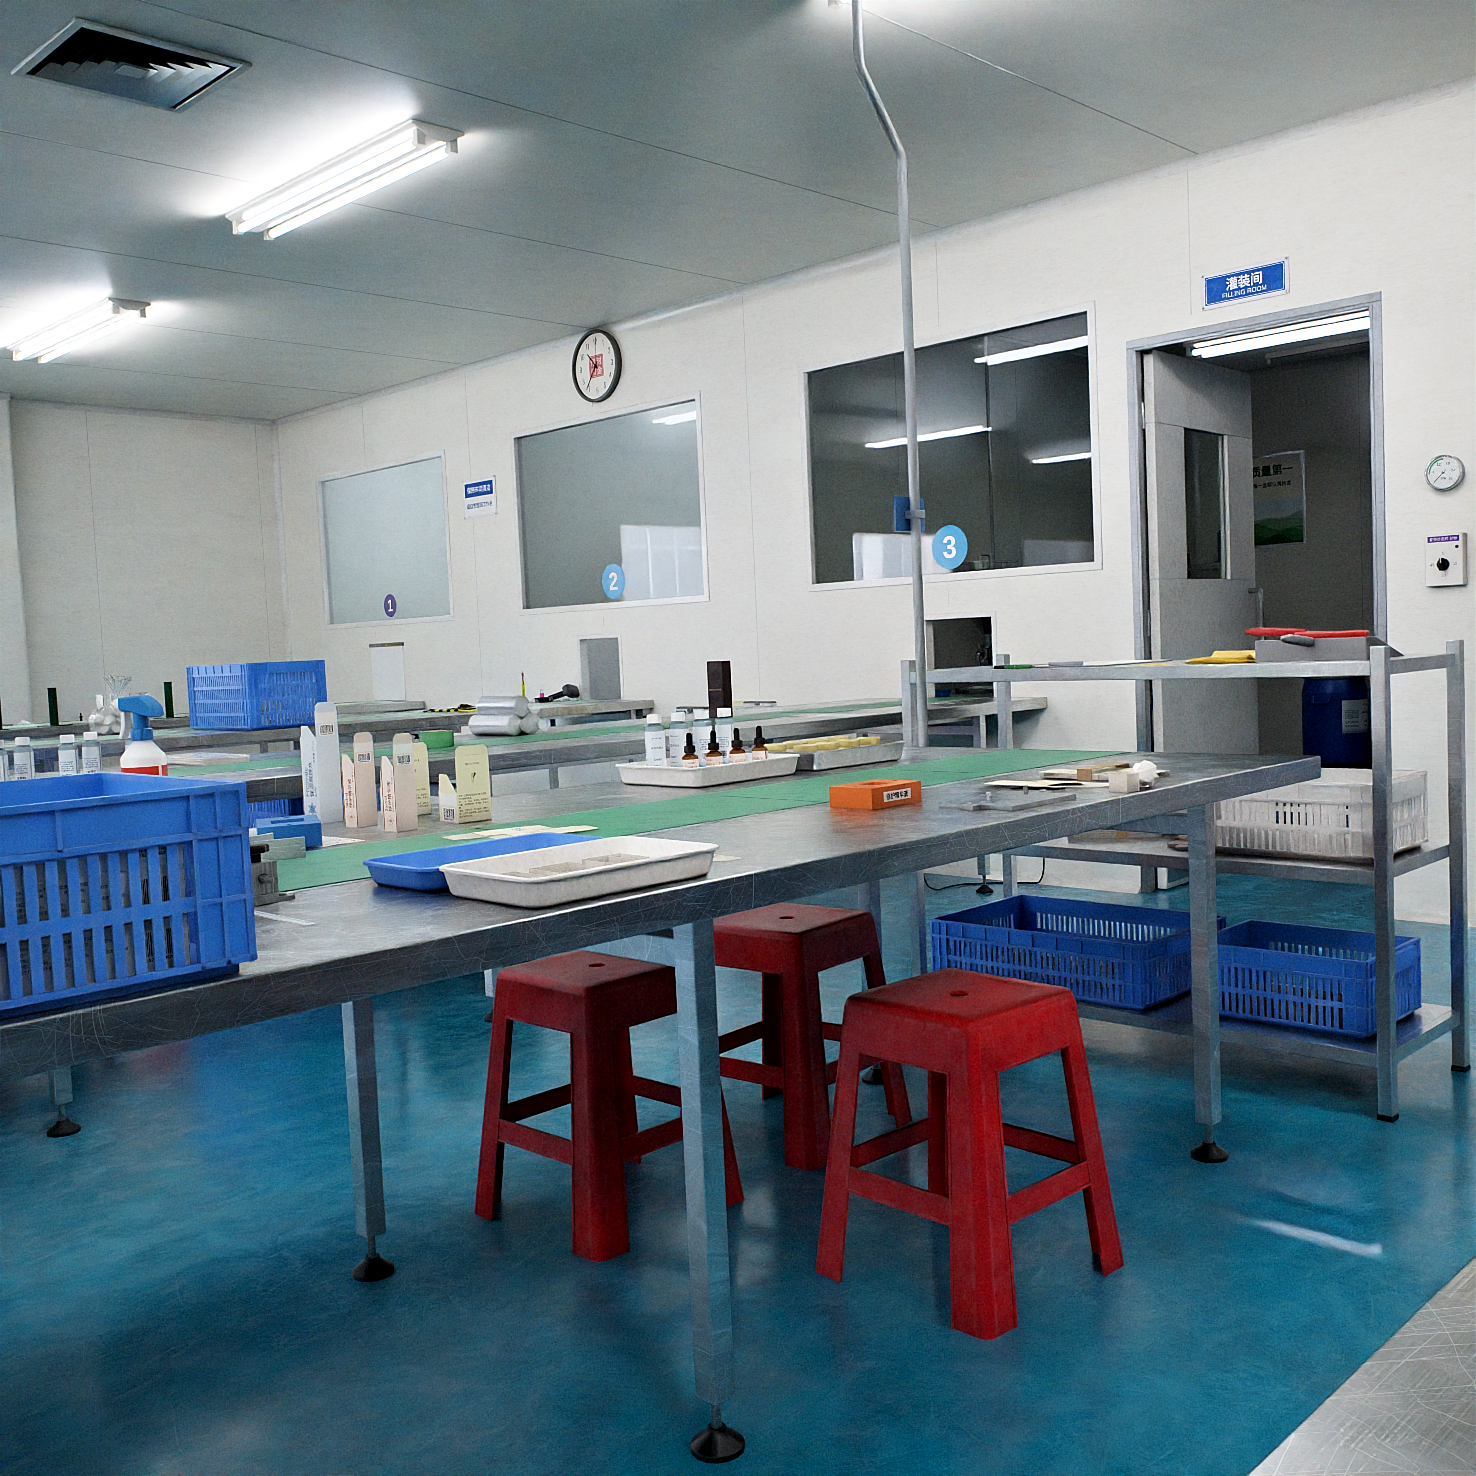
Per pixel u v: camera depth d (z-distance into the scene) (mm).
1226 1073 3374
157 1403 2076
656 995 2633
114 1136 3276
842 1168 2373
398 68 4202
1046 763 2962
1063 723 5905
